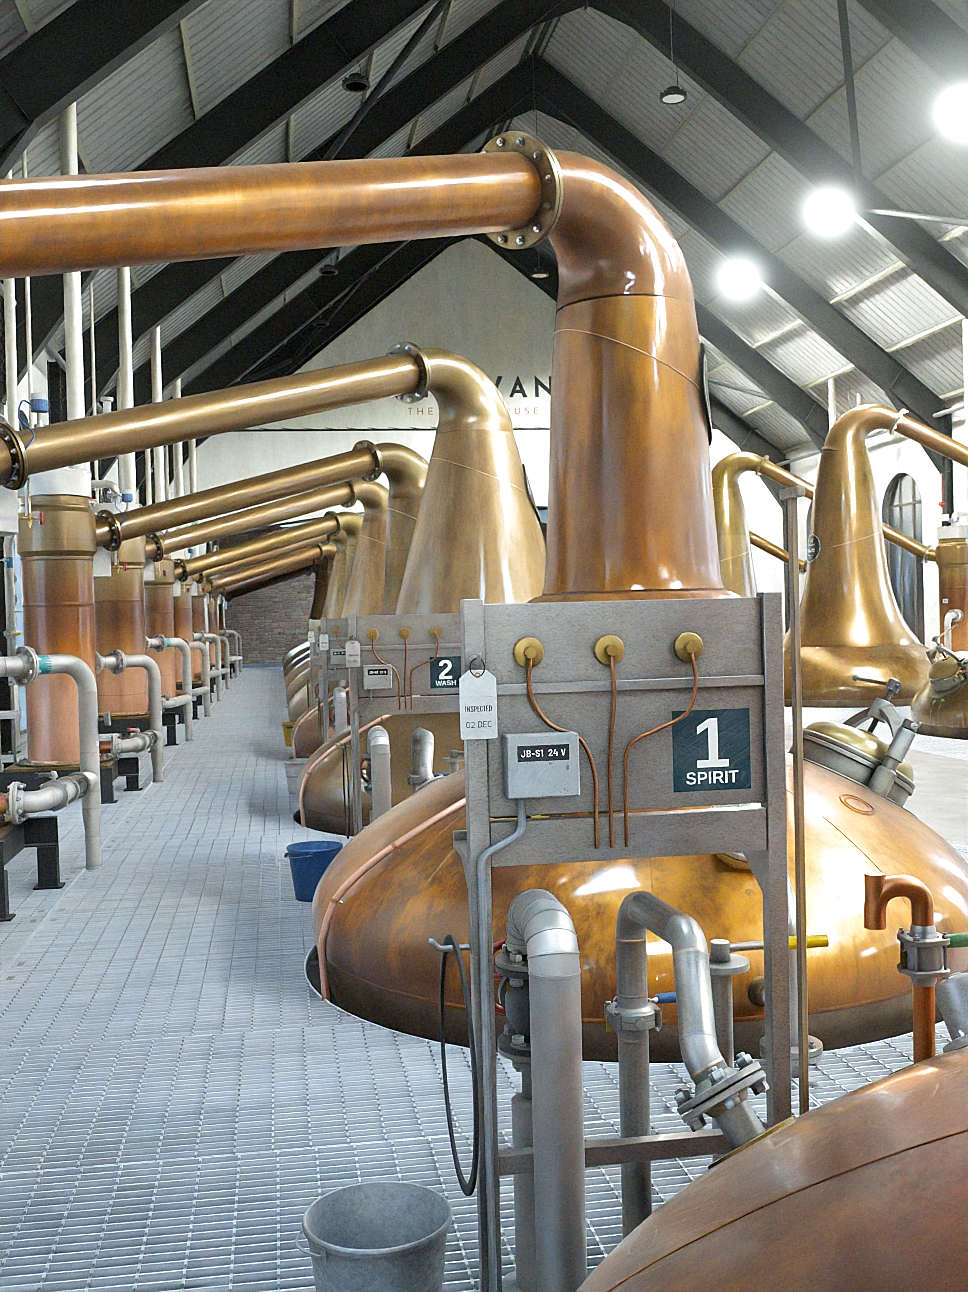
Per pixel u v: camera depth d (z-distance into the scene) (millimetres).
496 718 2385
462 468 8795
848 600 18285
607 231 4883
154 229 3475
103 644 13938
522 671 2431
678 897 4039
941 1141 1517
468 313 31153
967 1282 1229
